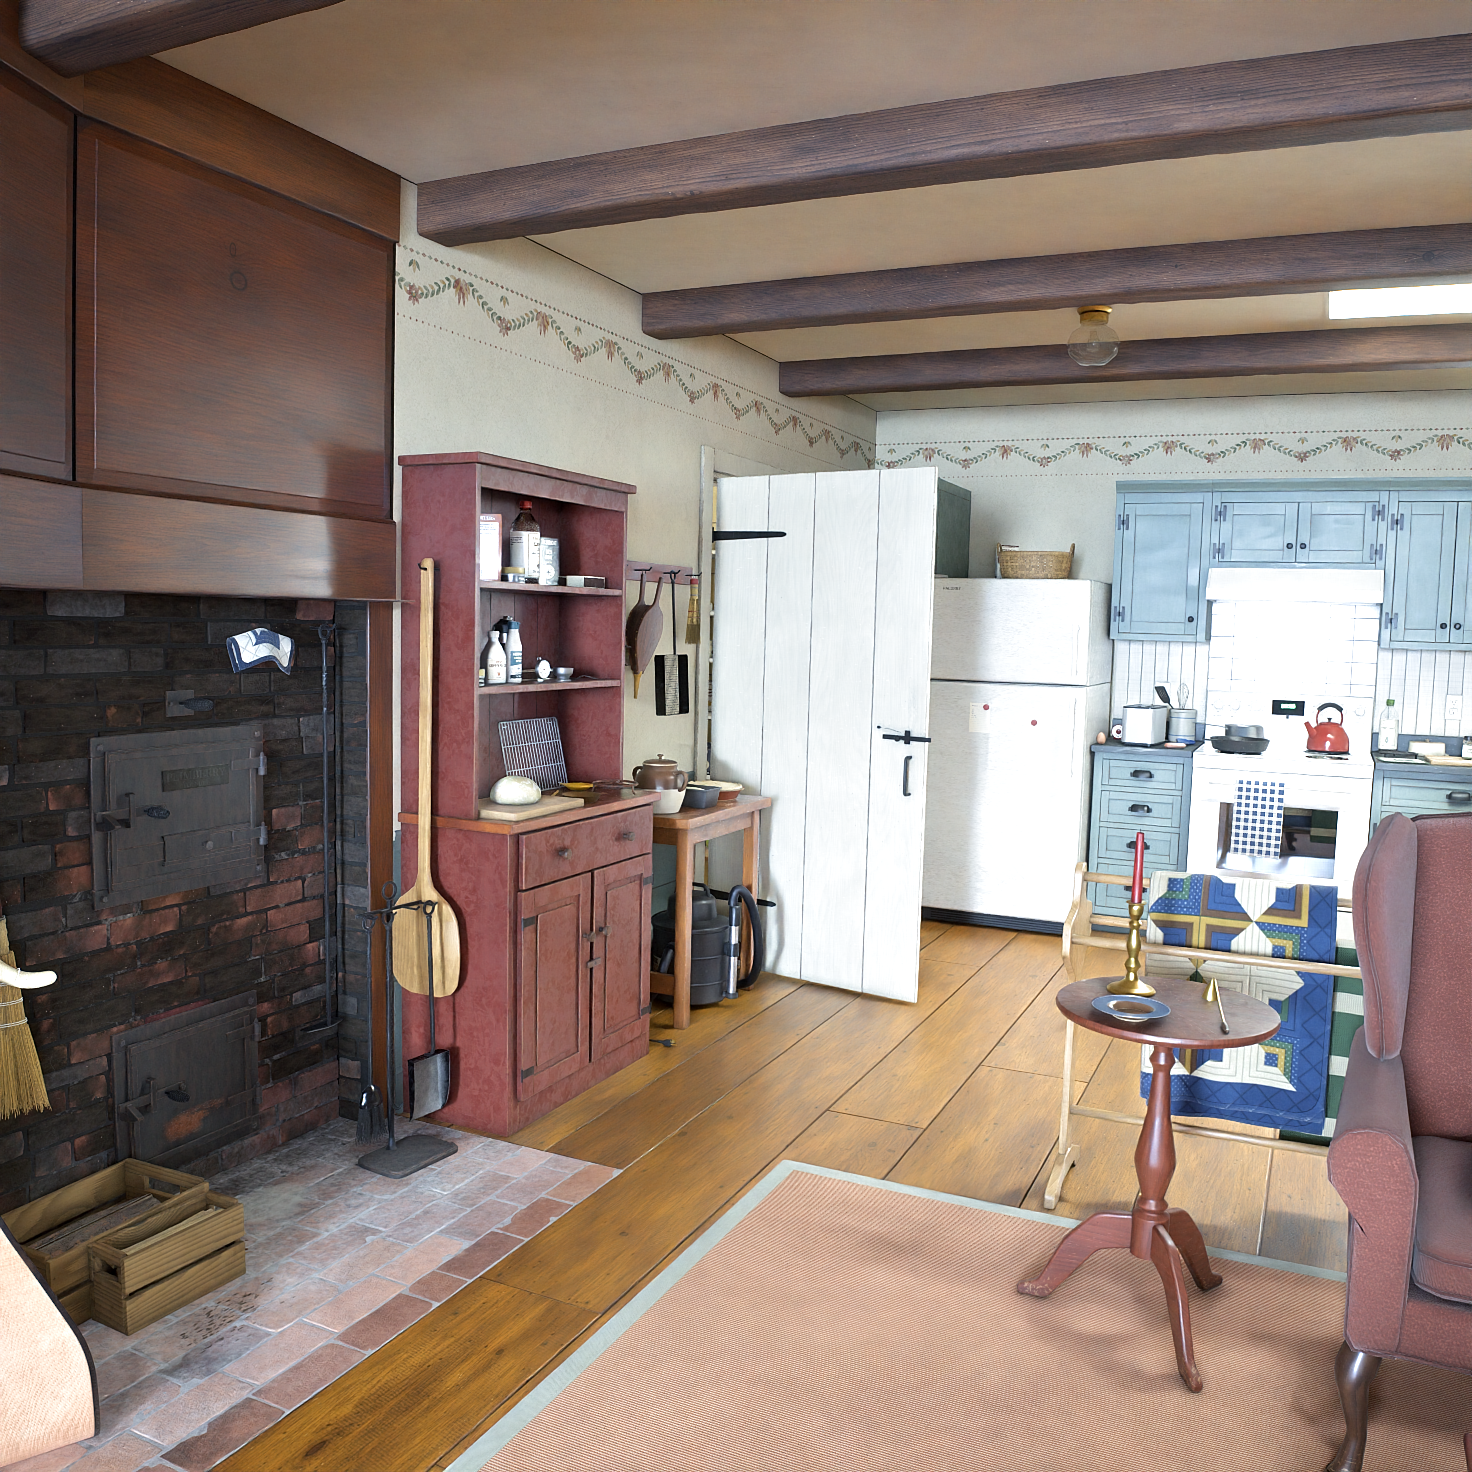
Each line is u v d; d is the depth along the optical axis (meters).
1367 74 2.436
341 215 3.172
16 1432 2.004
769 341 5.300
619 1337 2.490
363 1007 3.502
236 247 2.884
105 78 2.525
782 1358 2.432
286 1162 3.263
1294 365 4.810
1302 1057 2.956
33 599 2.616
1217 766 5.682
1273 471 6.101
